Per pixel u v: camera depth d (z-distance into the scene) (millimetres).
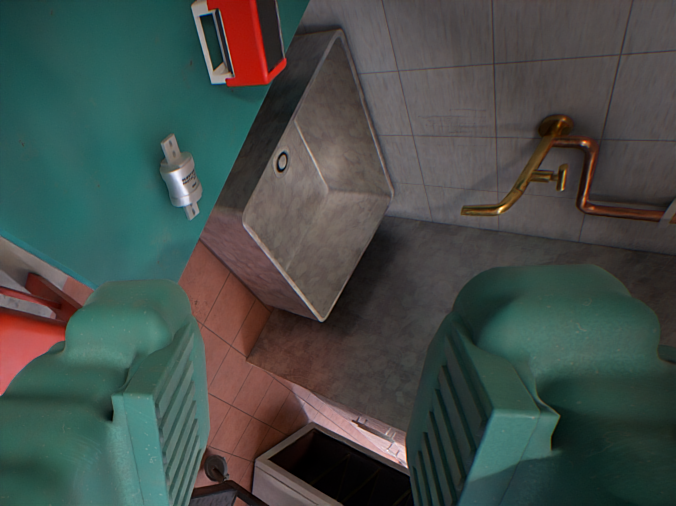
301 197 1482
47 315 1141
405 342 1437
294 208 1484
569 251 1219
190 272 1393
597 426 59
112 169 349
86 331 91
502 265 1311
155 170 373
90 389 85
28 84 287
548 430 59
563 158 997
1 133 289
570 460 58
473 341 76
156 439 79
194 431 105
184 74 352
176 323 95
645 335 65
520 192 942
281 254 1548
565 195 1089
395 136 1190
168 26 327
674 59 725
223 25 324
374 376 1478
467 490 68
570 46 783
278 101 1019
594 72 803
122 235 381
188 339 96
